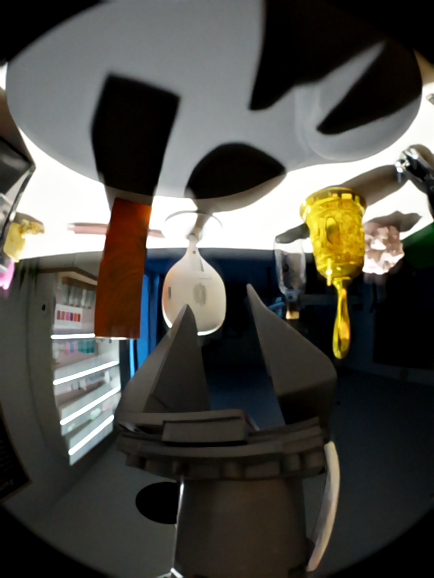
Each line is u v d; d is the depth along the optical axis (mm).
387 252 152
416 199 102
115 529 332
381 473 631
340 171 106
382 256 157
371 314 3866
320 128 67
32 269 626
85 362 1318
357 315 4449
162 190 135
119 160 97
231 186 133
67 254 815
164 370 82
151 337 3628
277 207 166
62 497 394
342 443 1358
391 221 152
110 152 88
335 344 126
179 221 183
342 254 123
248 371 5435
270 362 63
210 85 53
